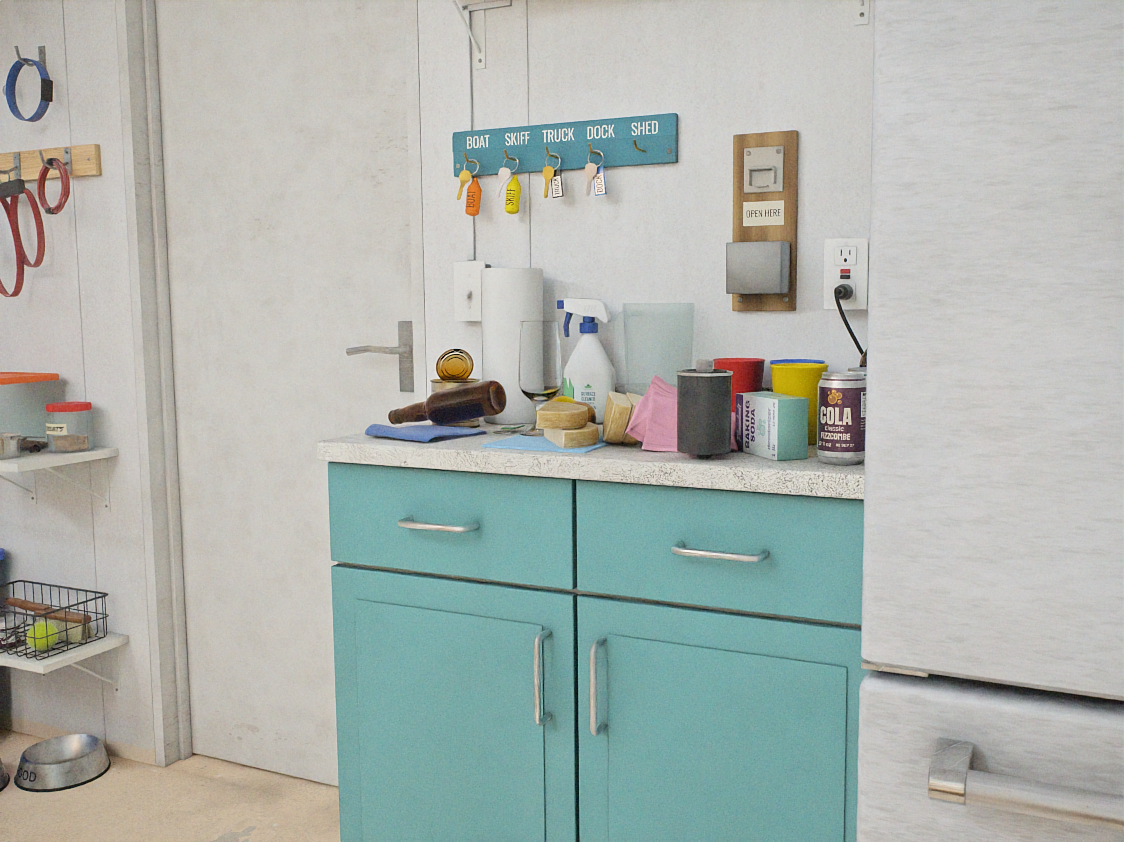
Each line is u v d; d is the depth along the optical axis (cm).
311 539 240.6
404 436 169.2
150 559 252.3
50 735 274.2
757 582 143.4
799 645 141.7
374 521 169.8
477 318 203.2
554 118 195.9
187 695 261.4
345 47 223.3
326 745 244.8
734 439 154.5
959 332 90.7
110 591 259.3
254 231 238.7
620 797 155.3
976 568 92.0
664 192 188.2
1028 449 89.2
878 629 96.4
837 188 175.3
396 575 169.1
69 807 237.5
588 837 158.7
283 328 238.0
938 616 93.8
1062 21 84.9
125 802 239.6
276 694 249.8
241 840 222.2
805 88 175.9
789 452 146.0
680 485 144.4
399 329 224.0
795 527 140.3
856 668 138.7
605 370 187.9
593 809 157.8
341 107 225.3
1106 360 85.9
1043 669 90.4
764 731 144.7
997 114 87.7
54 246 255.6
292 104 230.7
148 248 246.8
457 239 207.4
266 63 232.6
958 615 93.1
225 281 243.8
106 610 260.5
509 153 198.8
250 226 239.1
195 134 243.3
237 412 246.3
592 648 151.0
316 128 228.6
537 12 195.3
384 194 222.8
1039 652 90.4
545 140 195.3
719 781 148.3
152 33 244.0
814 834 143.2
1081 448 87.4
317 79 227.2
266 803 238.5
